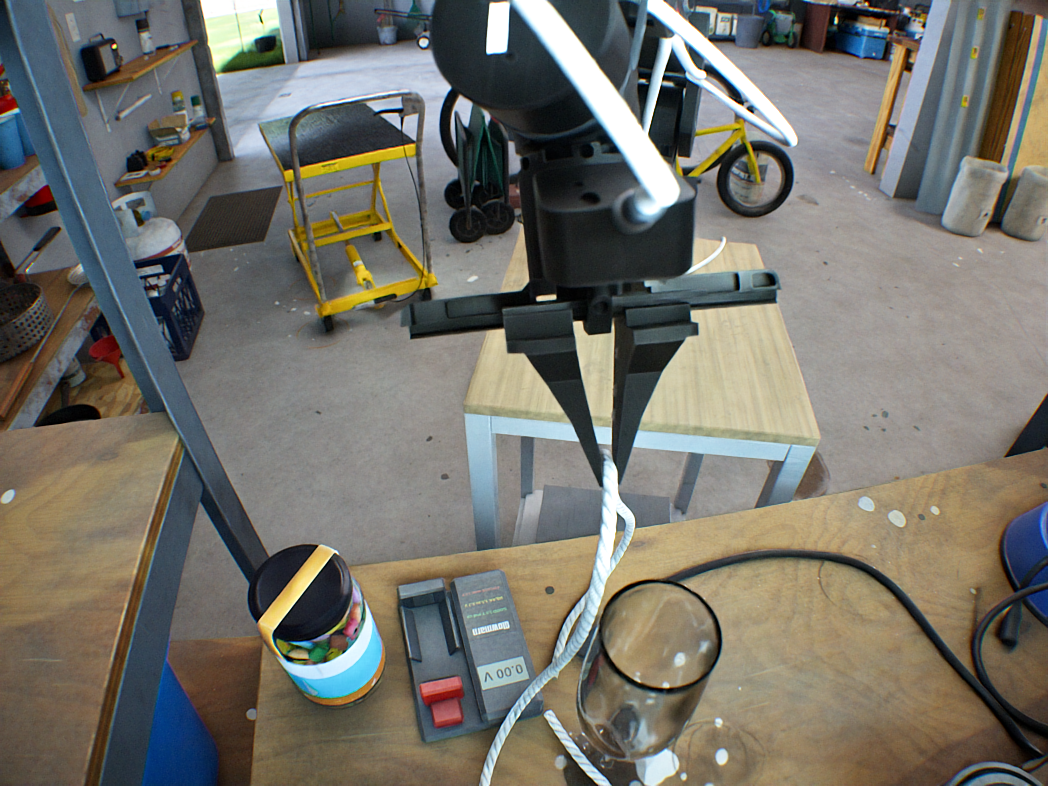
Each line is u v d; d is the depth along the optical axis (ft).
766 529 1.748
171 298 6.449
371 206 8.487
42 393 3.984
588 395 2.210
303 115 4.989
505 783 1.226
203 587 4.513
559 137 0.729
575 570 1.658
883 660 1.405
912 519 1.750
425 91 16.370
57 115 0.849
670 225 0.551
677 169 9.025
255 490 5.302
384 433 5.865
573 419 0.891
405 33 23.998
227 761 1.785
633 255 0.570
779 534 1.732
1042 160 9.477
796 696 1.353
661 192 0.394
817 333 7.137
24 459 1.257
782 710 1.329
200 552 4.769
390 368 6.633
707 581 1.620
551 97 0.577
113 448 1.290
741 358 2.376
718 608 1.555
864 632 1.471
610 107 0.384
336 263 8.486
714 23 24.164
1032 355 6.856
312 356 6.816
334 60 21.208
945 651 1.384
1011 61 8.635
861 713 1.304
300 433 5.865
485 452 2.337
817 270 8.358
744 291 0.870
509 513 5.130
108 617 0.964
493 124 8.850
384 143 6.323
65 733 0.796
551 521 4.063
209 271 8.454
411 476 5.447
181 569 1.240
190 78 10.600
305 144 6.434
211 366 6.703
